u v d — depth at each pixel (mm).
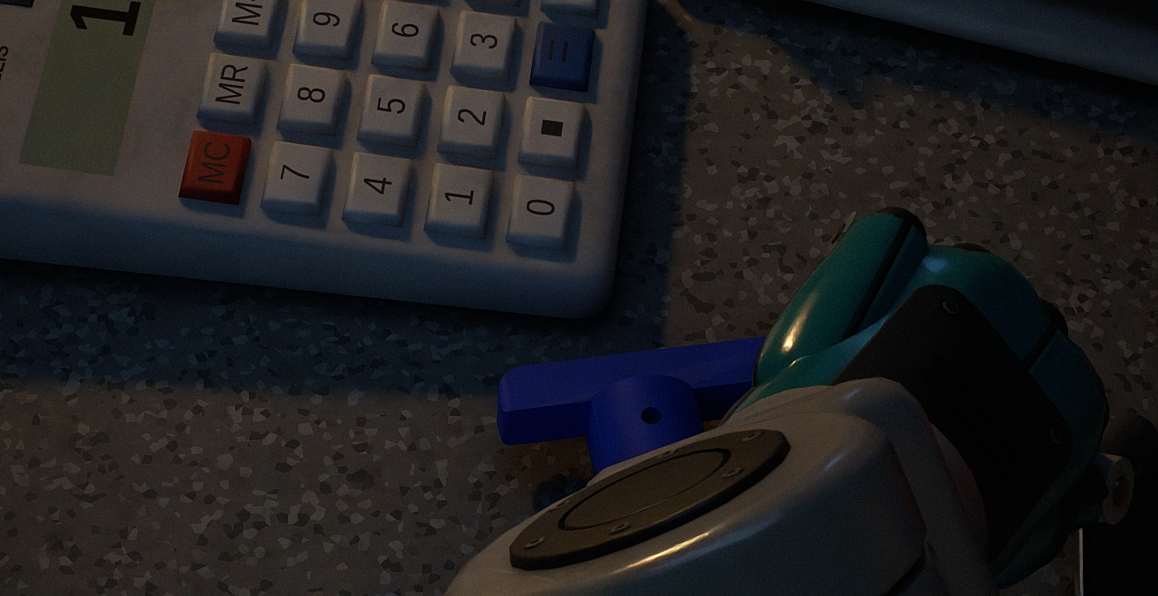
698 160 738
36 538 674
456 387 700
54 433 690
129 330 706
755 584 380
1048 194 735
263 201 705
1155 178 739
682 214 729
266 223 704
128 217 702
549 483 686
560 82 731
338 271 705
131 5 736
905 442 438
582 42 737
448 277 702
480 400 698
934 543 438
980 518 466
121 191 705
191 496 682
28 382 697
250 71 724
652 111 746
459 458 689
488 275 702
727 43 759
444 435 692
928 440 442
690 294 716
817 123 745
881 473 394
